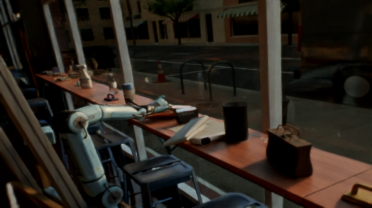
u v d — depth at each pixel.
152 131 1.740
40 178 1.477
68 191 1.095
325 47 5.559
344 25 5.169
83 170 1.279
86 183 1.309
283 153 1.130
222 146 1.400
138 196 2.865
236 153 1.313
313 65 5.861
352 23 5.053
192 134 1.436
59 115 1.204
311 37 5.729
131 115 1.484
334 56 5.468
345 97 5.495
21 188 1.320
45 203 1.186
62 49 5.183
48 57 5.586
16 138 4.834
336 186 0.998
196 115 1.794
